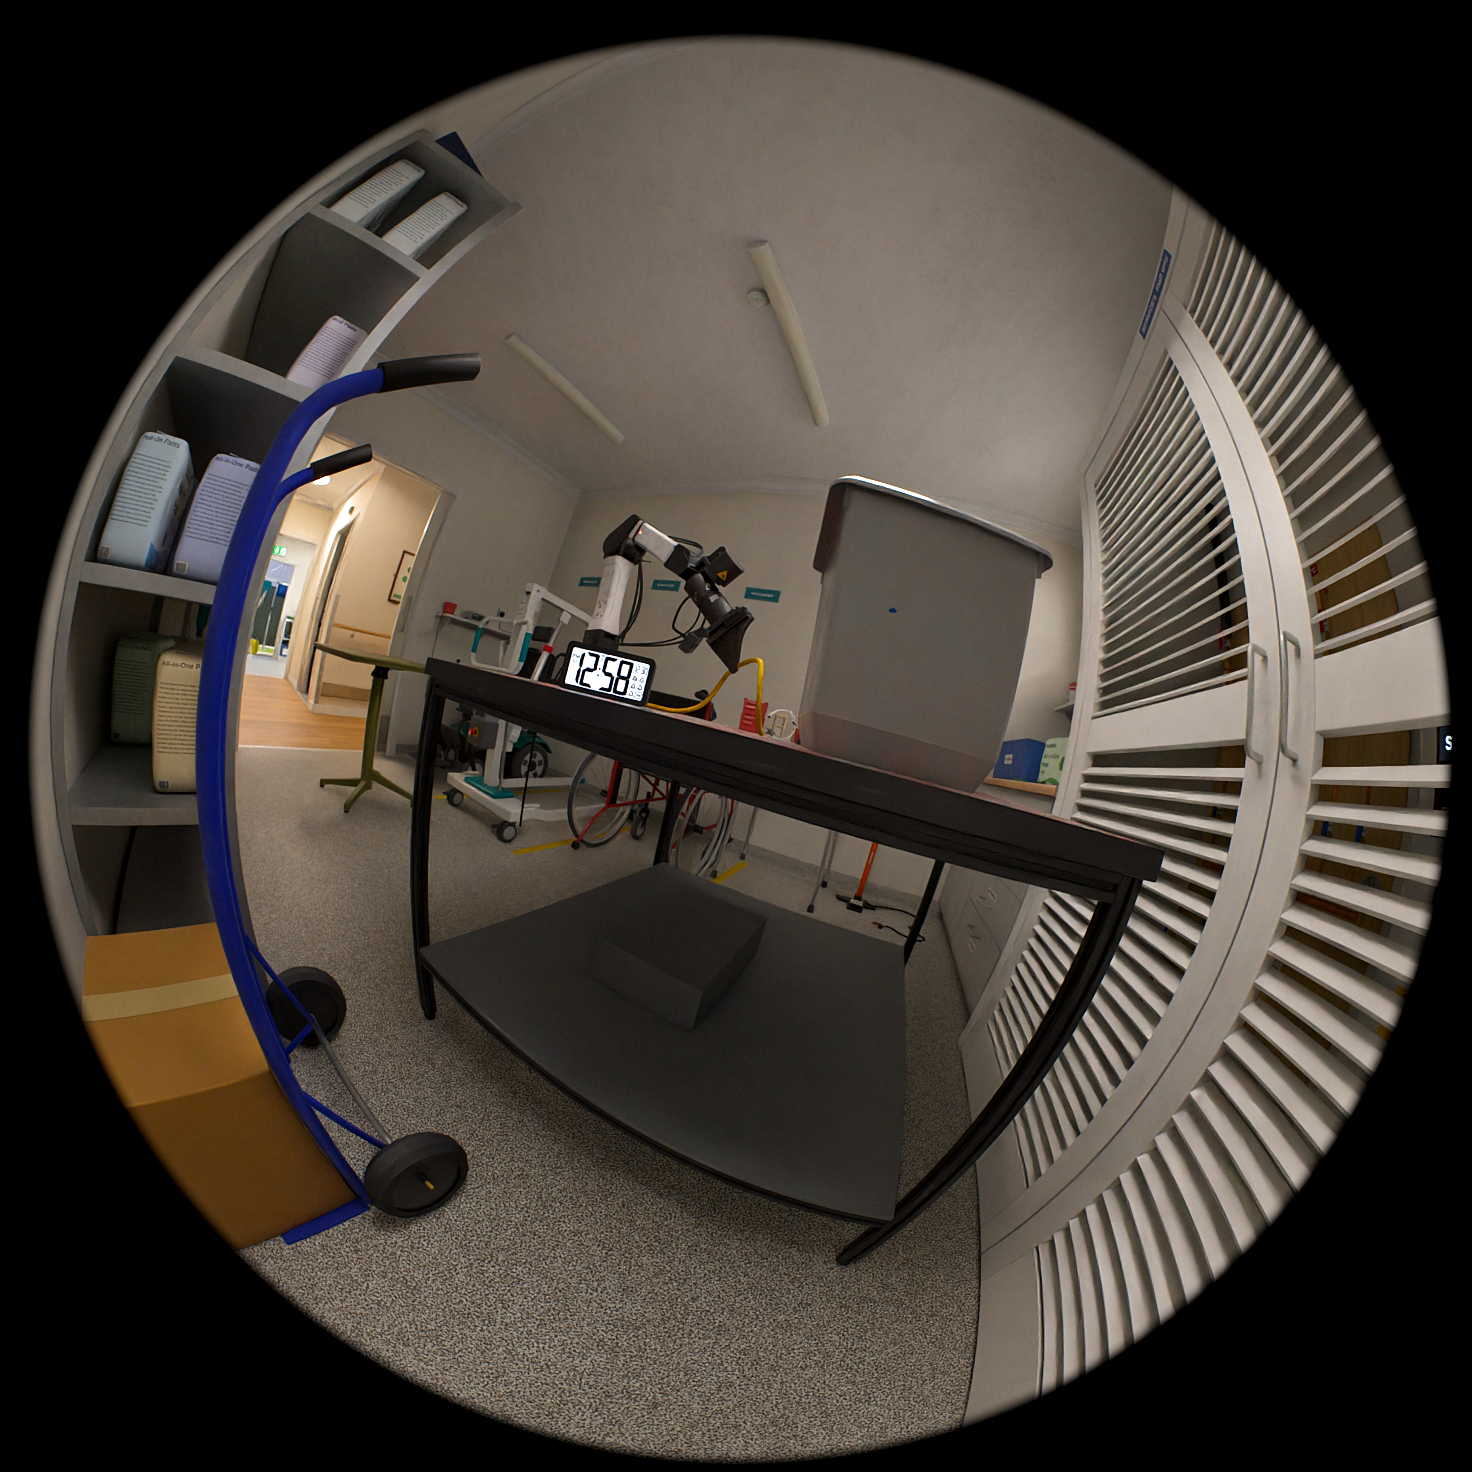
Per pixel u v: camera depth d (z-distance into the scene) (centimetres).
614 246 75.5
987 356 100.9
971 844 31.3
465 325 108.5
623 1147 52.2
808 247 73.0
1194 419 25.7
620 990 74.2
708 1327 15.7
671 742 40.4
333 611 255.1
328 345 20.3
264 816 92.1
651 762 42.4
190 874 29.3
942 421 155.7
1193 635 73.8
